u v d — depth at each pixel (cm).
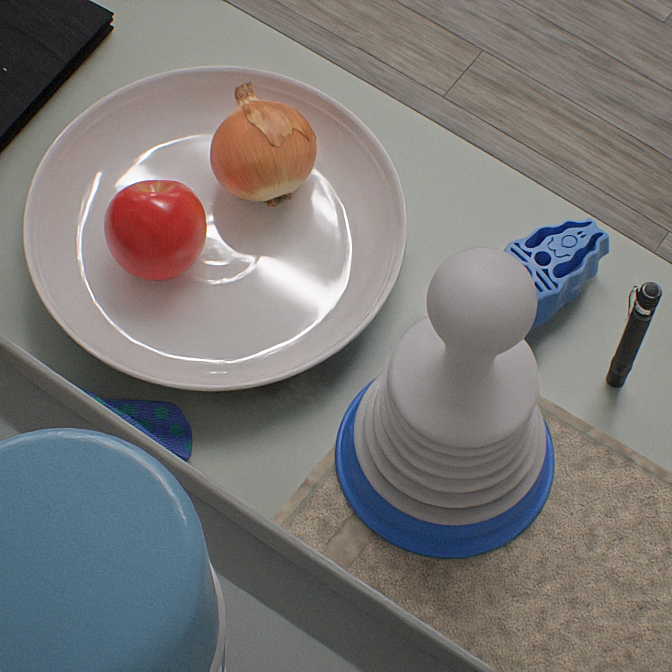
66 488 27.5
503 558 106.0
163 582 26.8
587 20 234.5
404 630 43.1
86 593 26.6
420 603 104.4
